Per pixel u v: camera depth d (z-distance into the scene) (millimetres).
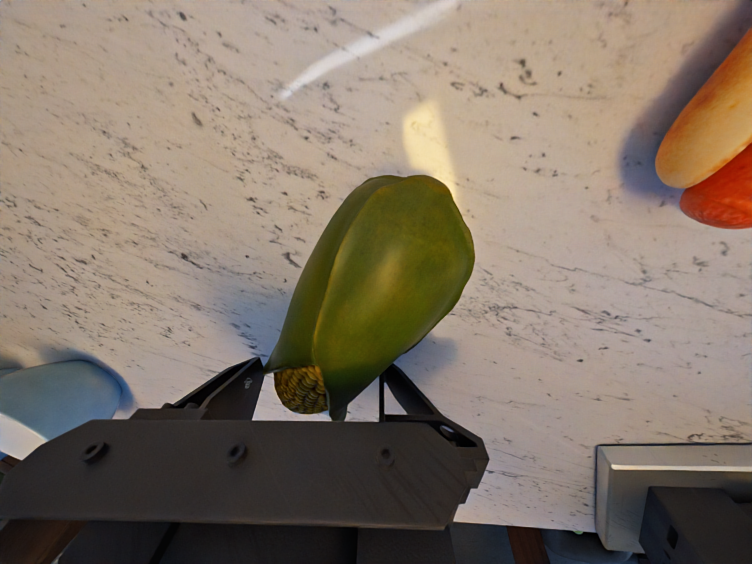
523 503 216
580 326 127
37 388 187
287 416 216
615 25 77
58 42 107
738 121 60
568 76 84
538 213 105
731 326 114
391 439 62
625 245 106
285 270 142
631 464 151
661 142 80
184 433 65
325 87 97
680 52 77
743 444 143
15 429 217
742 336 115
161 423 68
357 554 66
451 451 59
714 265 103
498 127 94
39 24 105
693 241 101
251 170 118
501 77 87
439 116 95
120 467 59
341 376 87
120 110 116
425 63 89
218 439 63
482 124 94
